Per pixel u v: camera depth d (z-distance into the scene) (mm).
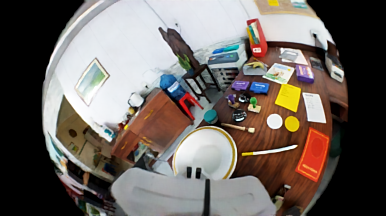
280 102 272
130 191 56
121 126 1115
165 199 63
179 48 1259
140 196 57
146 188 71
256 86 379
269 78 378
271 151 196
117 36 801
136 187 68
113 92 1061
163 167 1252
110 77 971
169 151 1435
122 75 1087
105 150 1908
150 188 73
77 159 553
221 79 1120
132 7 665
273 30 413
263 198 50
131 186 64
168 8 809
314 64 171
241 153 259
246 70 478
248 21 471
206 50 1244
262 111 307
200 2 568
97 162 1498
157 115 1164
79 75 562
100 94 922
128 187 60
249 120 320
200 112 1688
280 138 205
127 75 1137
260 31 443
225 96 465
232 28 697
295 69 287
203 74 1845
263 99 336
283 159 159
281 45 458
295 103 221
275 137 219
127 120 1193
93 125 874
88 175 535
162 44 1300
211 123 407
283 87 294
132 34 943
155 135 1215
